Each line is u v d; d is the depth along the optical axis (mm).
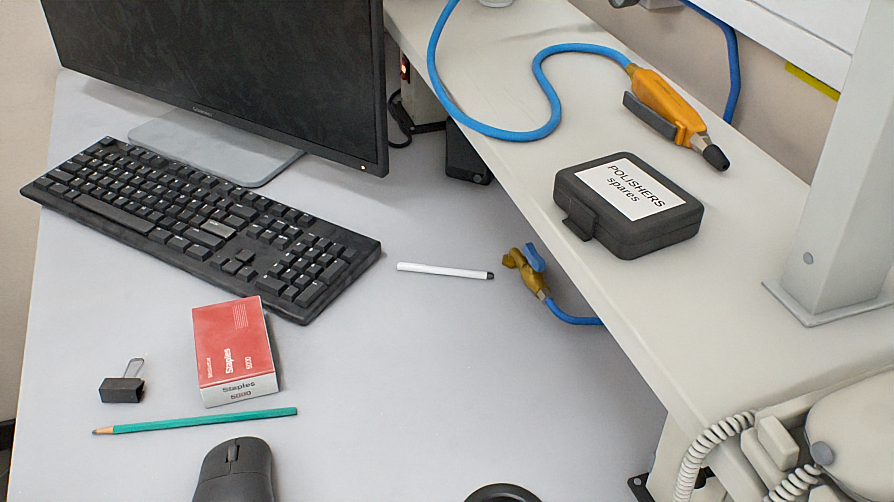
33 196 897
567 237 498
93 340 727
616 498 600
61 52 1062
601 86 675
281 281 769
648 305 447
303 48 818
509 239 865
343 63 800
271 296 762
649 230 468
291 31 814
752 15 519
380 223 885
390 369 704
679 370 406
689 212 481
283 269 785
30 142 1247
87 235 857
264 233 826
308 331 742
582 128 614
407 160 997
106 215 856
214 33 878
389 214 900
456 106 649
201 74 931
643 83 640
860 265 424
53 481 603
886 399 311
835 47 460
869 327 435
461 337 739
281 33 823
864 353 418
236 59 883
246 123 938
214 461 583
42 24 1147
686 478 382
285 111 888
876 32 347
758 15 514
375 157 852
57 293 779
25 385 681
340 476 611
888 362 413
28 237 1347
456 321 757
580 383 695
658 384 414
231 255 809
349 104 828
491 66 704
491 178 948
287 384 688
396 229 876
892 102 349
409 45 750
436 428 651
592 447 638
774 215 522
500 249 850
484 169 932
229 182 948
